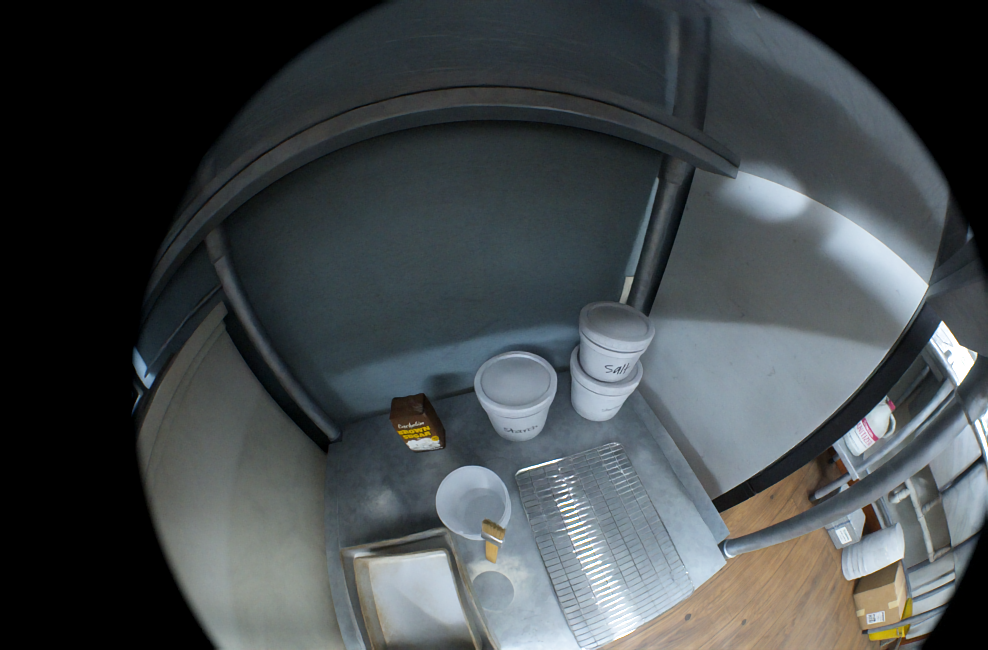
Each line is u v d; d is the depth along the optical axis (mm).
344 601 233
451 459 504
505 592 343
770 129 69
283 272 221
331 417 529
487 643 267
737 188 311
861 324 191
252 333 184
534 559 393
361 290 361
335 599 226
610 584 371
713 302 493
